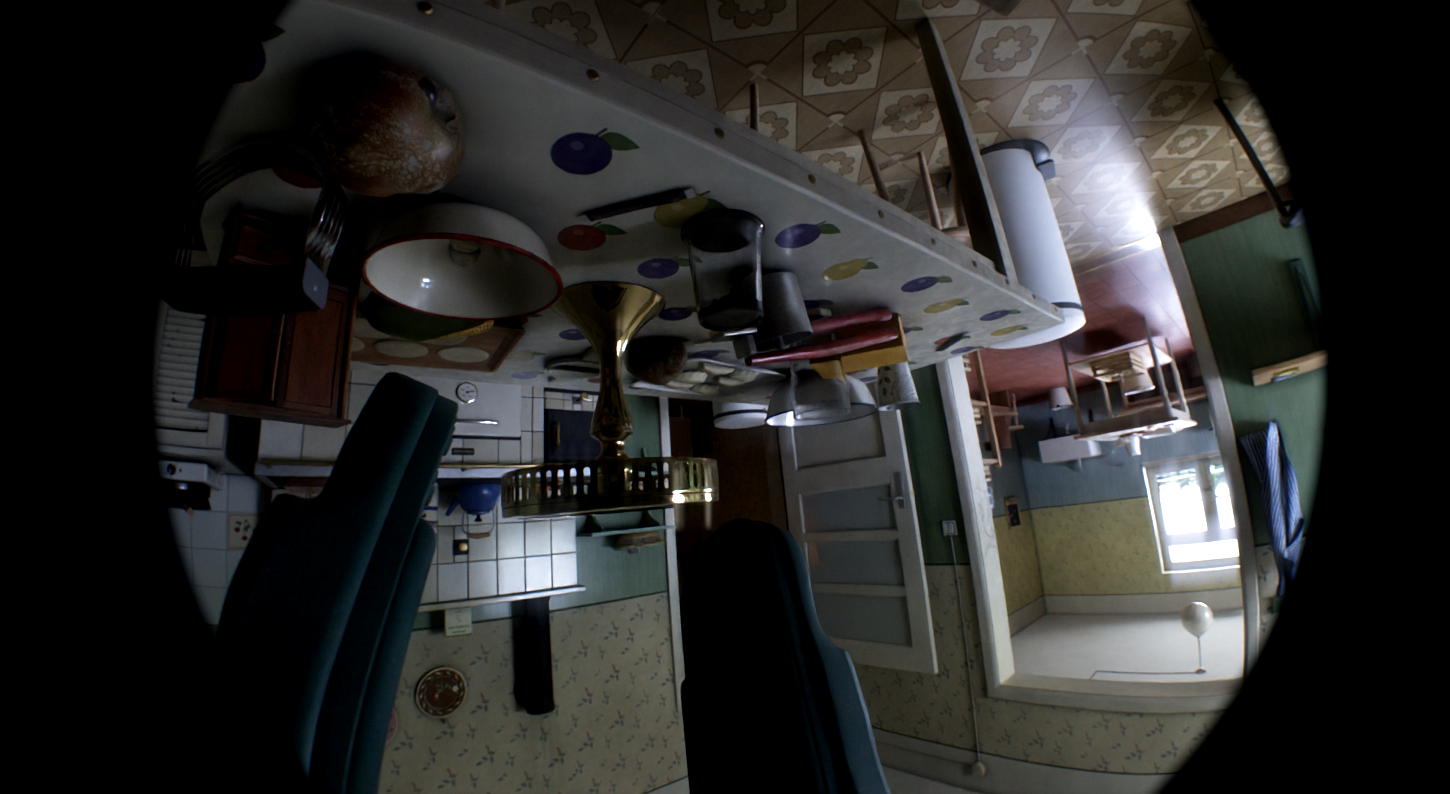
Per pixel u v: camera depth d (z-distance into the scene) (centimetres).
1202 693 183.6
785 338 66.0
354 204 40.3
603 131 36.5
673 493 51.4
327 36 24.9
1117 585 547.9
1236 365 190.9
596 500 48.3
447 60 28.5
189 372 139.0
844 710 7.3
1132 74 125.2
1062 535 603.9
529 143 36.7
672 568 296.5
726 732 7.9
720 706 8.2
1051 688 236.4
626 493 48.9
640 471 301.0
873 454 320.6
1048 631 533.5
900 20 109.9
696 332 79.5
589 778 236.6
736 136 41.7
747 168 42.3
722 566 10.0
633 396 310.6
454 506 209.5
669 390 108.8
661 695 273.2
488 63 29.3
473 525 224.8
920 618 283.1
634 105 35.2
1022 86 131.1
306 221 41.3
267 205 38.1
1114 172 172.0
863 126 144.8
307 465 145.0
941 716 277.1
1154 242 229.3
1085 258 243.4
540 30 40.0
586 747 240.4
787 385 107.9
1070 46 116.9
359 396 165.0
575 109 34.0
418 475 5.7
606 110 34.5
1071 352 430.2
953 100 102.8
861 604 314.9
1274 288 179.5
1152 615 511.7
